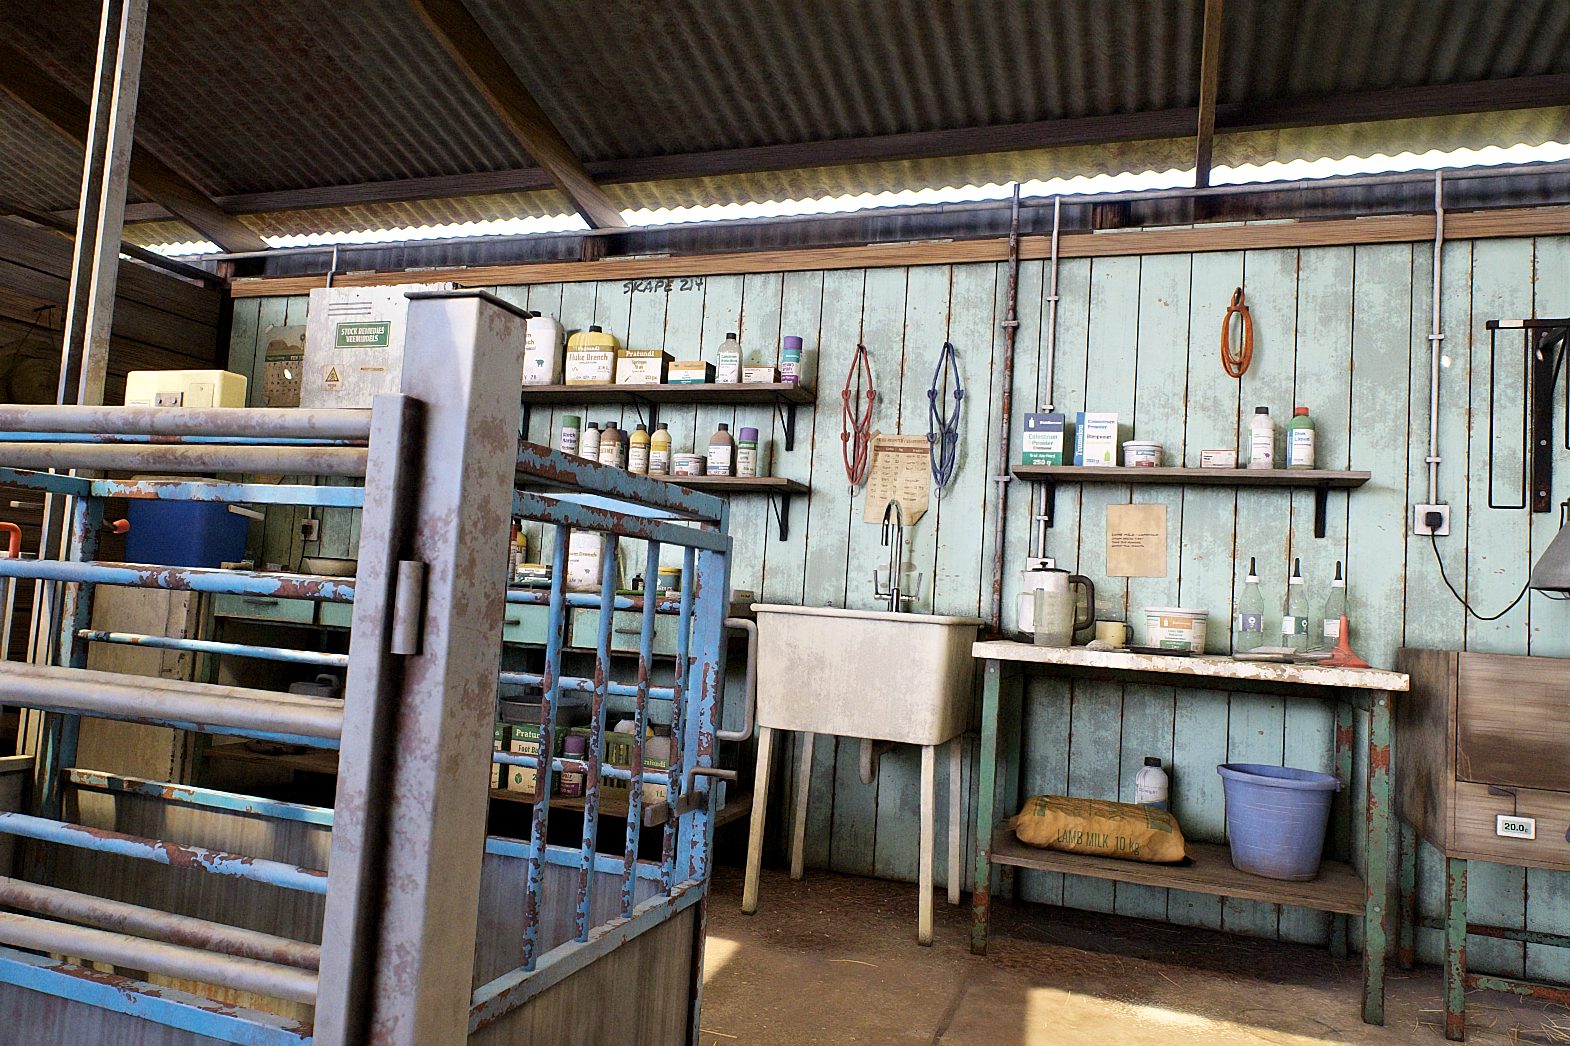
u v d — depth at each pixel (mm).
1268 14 2908
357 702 687
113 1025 879
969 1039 2190
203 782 3657
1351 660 2738
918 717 2824
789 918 2941
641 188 4109
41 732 1787
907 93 3394
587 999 1069
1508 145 3224
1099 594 3263
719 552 1345
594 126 3784
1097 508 3288
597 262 3955
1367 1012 2431
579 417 3791
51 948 741
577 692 3843
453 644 695
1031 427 3263
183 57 3768
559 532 991
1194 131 3253
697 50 3344
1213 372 3209
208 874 1637
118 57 1874
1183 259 3269
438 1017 695
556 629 985
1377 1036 2356
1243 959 2842
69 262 3998
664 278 3878
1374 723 2479
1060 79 3242
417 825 687
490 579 731
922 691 2822
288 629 4150
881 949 2733
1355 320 3090
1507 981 2341
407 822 689
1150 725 3179
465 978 721
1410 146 3309
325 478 4325
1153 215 3484
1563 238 2933
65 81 3998
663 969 1234
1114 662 2658
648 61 3447
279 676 4116
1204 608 3158
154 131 4243
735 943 2705
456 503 699
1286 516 3105
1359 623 3015
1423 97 3036
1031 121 3438
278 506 4396
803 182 3926
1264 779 2662
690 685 1379
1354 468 3056
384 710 693
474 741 721
